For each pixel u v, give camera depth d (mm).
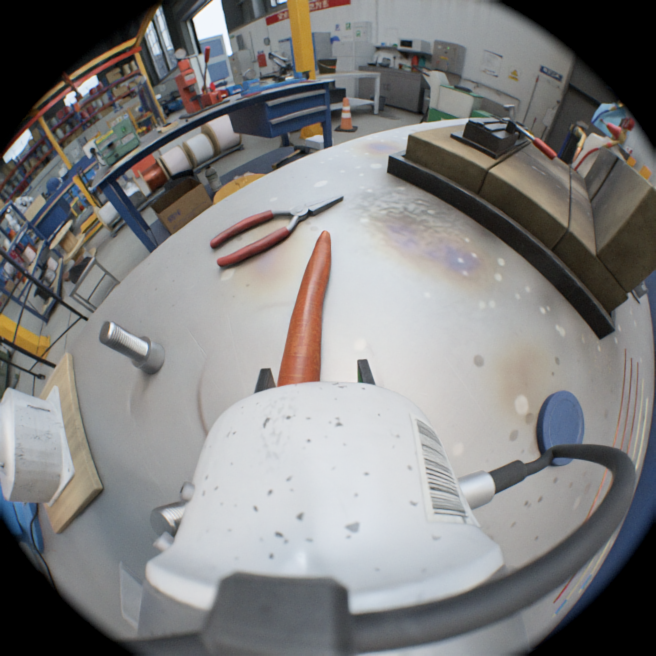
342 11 1473
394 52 2058
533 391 151
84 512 110
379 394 60
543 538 92
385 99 2561
